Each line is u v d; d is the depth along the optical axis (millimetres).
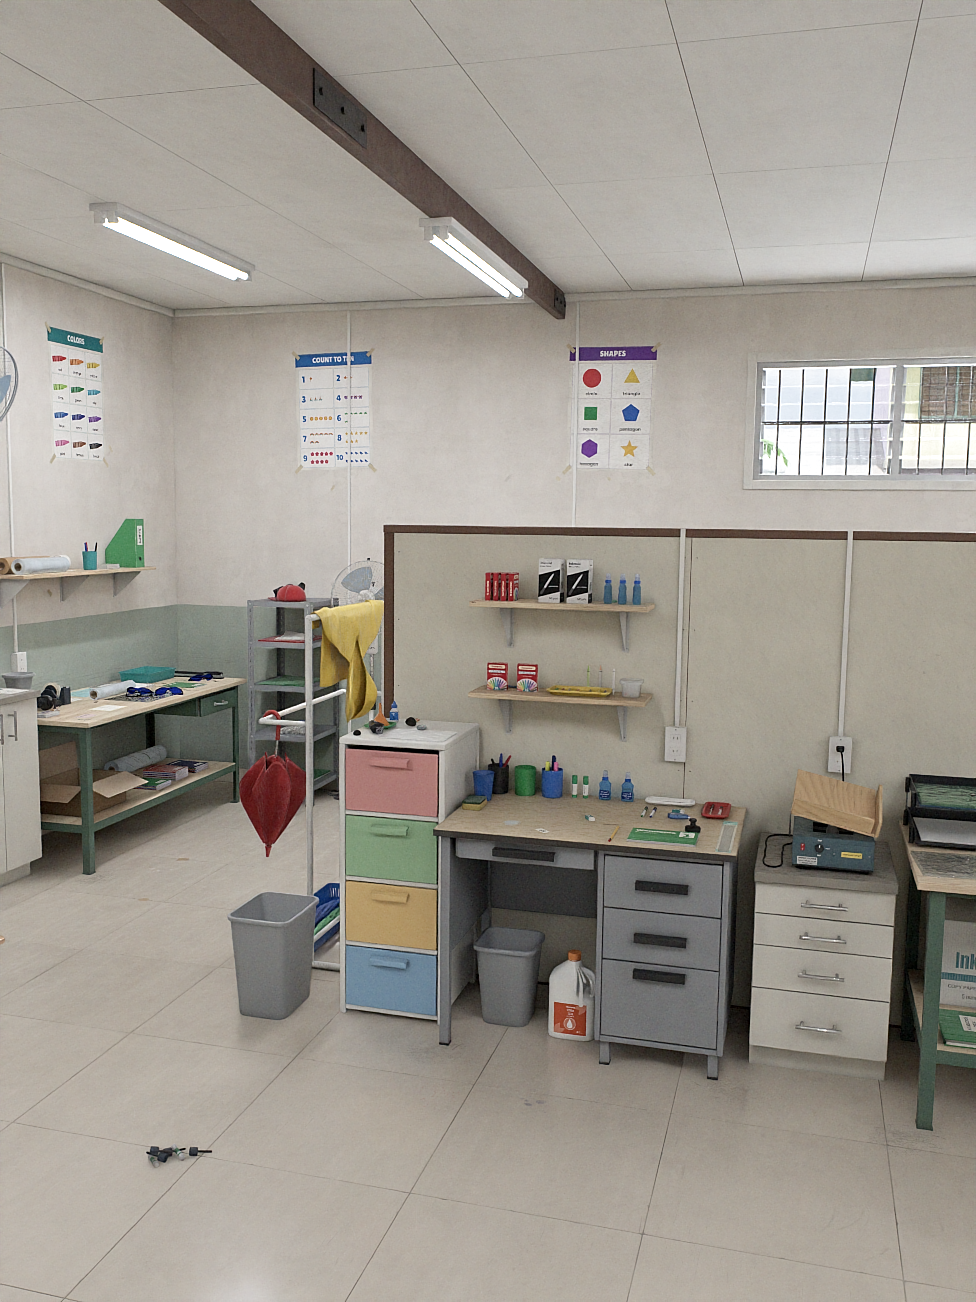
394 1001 3977
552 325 6614
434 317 6796
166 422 7250
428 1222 2847
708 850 3480
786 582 3906
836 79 3335
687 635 4015
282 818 4460
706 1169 3094
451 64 3258
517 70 3296
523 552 4141
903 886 3911
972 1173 3090
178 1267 2666
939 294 6050
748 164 4141
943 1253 2750
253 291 6605
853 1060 3612
